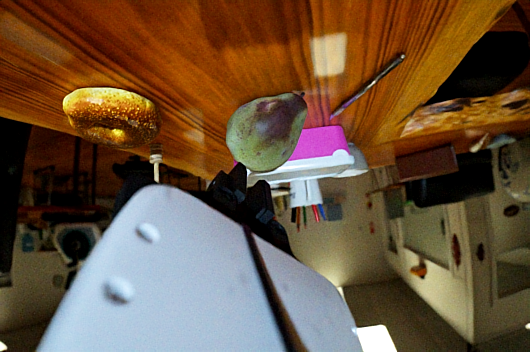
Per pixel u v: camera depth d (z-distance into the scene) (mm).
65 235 1507
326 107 285
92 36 123
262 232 125
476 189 1021
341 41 166
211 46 158
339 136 343
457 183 1045
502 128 472
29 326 3289
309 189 546
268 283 65
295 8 132
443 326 2803
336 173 426
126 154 2790
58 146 2162
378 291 5013
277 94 241
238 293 56
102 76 165
